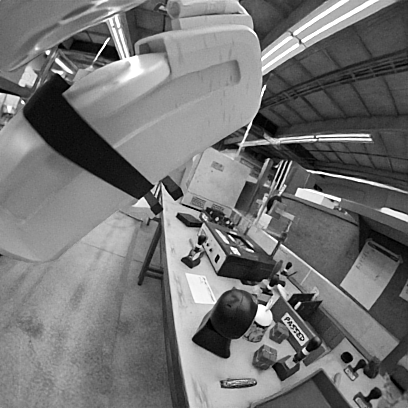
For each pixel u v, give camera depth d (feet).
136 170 0.246
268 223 3.845
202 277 1.677
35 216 0.189
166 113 0.237
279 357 0.826
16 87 1.650
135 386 1.770
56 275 3.382
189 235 2.732
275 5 3.256
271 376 0.647
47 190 0.189
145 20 6.523
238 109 0.315
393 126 4.038
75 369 1.558
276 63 4.738
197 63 0.192
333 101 6.939
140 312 3.716
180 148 0.298
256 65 0.248
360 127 6.330
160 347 2.907
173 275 1.527
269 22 4.375
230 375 0.648
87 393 1.228
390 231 0.977
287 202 3.469
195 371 0.642
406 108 2.883
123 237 7.014
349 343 0.935
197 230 3.144
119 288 4.203
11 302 1.855
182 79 0.208
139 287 4.617
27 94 2.050
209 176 4.534
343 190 14.944
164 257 1.872
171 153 0.293
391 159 6.779
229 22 0.189
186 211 4.209
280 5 3.138
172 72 0.184
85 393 1.210
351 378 0.456
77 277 3.760
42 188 0.181
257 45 0.213
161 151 0.275
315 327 1.185
